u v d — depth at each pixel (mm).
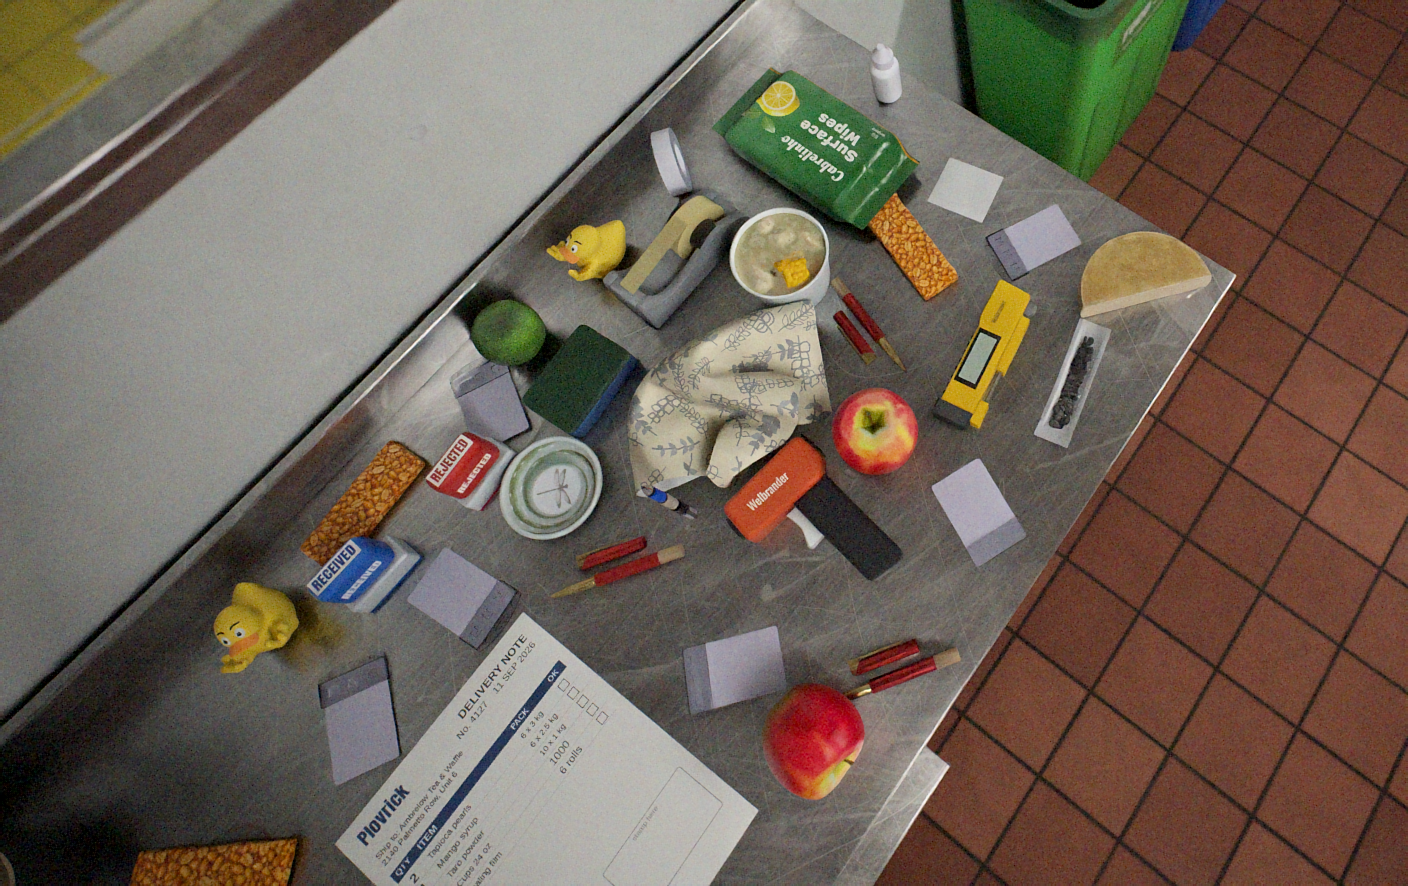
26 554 735
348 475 923
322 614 870
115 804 810
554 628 862
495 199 948
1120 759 1594
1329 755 1591
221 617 805
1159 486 1785
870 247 1018
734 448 886
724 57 1090
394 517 906
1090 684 1644
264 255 761
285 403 863
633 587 876
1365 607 1688
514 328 904
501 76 867
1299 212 2021
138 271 683
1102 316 980
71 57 387
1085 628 1682
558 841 790
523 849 788
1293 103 2138
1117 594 1708
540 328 928
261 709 838
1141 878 1522
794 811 798
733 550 888
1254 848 1537
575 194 998
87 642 829
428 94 810
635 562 874
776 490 874
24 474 698
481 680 843
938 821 1561
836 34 1136
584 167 996
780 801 801
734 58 1108
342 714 832
